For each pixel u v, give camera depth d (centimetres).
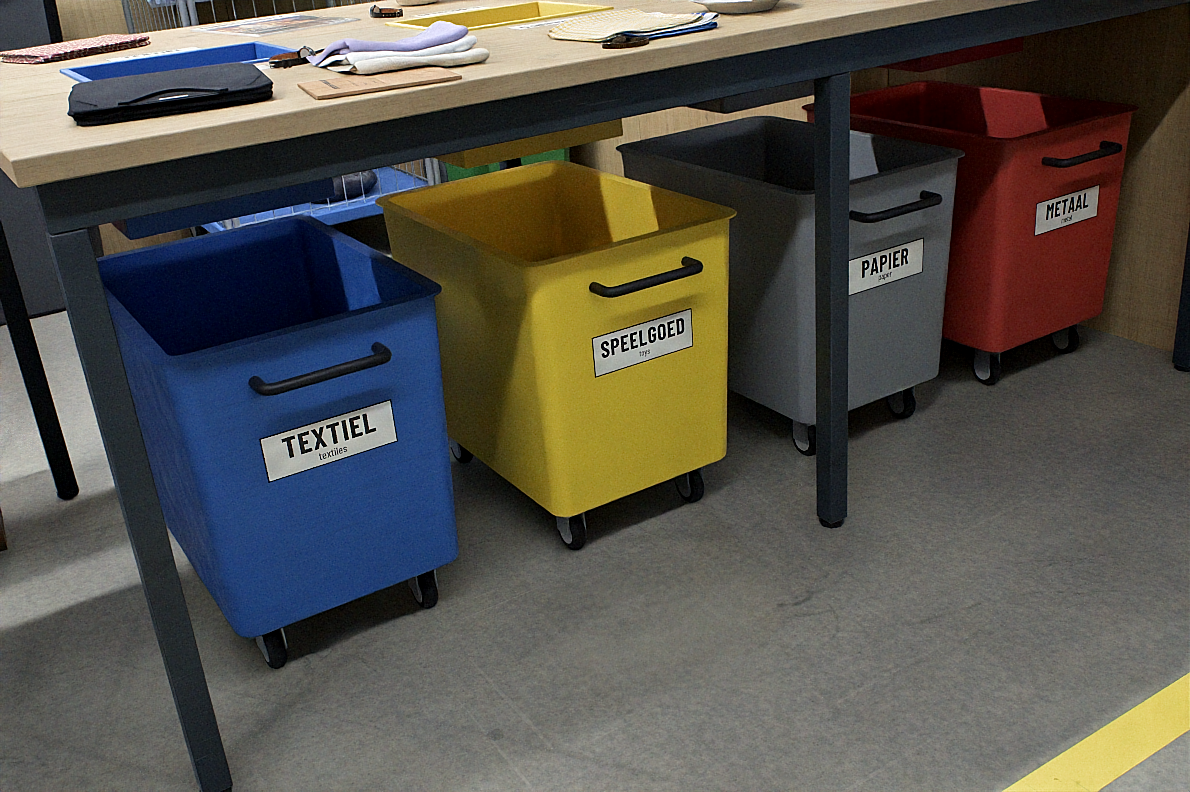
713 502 223.1
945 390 260.4
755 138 271.1
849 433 244.9
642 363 198.7
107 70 188.0
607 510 223.5
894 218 219.9
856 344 225.8
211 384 159.3
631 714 169.1
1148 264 268.2
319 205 379.9
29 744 173.7
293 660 187.6
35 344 233.7
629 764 159.7
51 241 127.4
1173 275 263.7
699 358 205.3
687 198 209.5
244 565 171.0
